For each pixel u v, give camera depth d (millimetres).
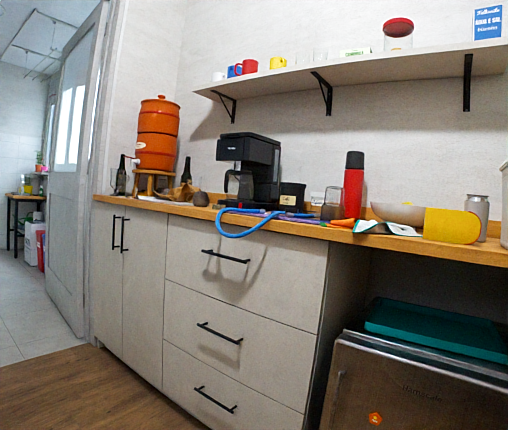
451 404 551
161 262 1189
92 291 1603
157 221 1205
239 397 942
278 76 1220
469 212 603
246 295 927
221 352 991
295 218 973
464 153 962
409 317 863
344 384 703
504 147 881
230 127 1631
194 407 1078
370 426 655
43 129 3672
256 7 1529
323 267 775
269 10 1477
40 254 2767
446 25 978
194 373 1075
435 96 1017
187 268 1093
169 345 1164
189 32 1865
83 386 1250
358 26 1191
